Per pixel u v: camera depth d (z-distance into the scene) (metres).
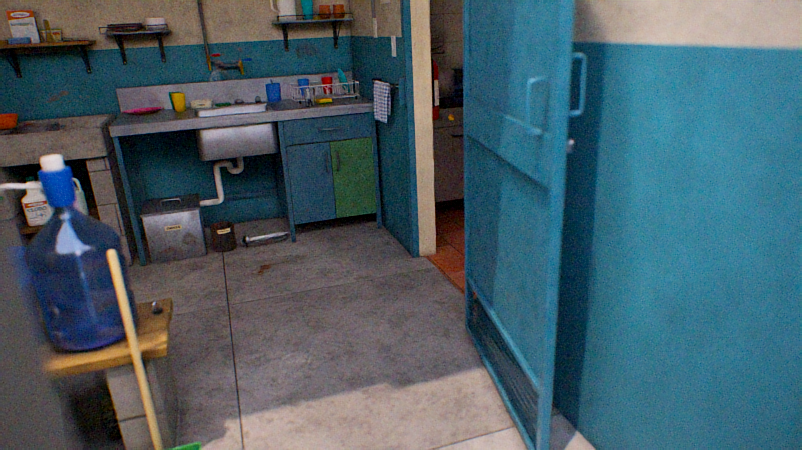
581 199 1.758
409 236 3.523
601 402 1.822
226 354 2.562
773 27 1.086
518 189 1.793
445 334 2.636
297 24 3.991
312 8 3.806
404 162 3.392
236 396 2.265
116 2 3.604
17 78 3.564
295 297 3.070
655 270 1.494
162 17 3.712
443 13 4.293
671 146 1.376
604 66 1.563
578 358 1.911
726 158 1.232
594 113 1.634
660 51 1.363
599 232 1.697
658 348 1.529
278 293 3.126
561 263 1.922
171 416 1.998
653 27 1.373
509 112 1.808
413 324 2.737
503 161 1.915
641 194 1.501
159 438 1.850
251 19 3.886
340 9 3.879
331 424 2.079
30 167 3.685
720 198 1.263
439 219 4.164
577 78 1.685
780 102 1.096
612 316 1.699
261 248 3.778
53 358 1.751
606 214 1.653
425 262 3.432
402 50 3.112
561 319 1.976
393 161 3.604
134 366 1.782
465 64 2.216
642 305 1.564
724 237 1.269
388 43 3.336
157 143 3.946
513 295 1.946
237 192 4.230
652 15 1.370
